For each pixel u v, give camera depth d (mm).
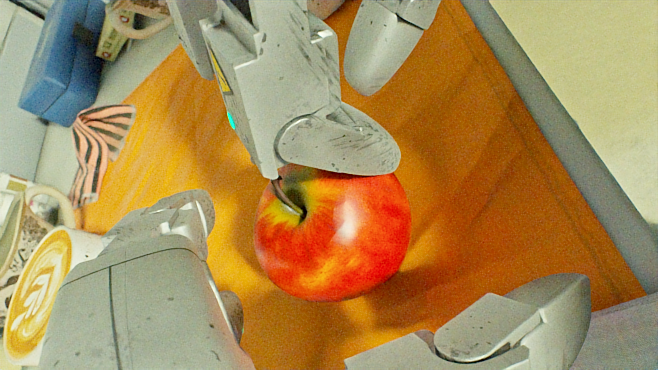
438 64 216
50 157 573
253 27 86
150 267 95
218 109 338
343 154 121
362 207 151
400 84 227
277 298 227
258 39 85
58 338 76
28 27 698
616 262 140
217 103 343
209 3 131
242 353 85
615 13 1078
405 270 187
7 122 590
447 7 226
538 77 182
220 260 269
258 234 166
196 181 321
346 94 251
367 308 192
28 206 335
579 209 152
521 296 108
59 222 468
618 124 983
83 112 422
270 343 219
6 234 354
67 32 545
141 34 389
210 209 194
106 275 94
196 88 375
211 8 132
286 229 160
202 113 352
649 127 942
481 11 213
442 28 222
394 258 163
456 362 89
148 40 497
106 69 557
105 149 438
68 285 94
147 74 461
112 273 95
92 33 572
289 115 102
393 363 91
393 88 229
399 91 225
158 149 379
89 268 100
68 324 79
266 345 220
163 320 79
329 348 196
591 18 1112
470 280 168
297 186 160
